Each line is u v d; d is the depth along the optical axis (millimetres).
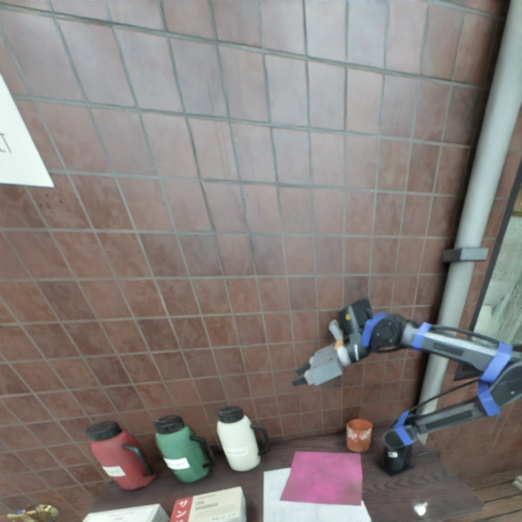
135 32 364
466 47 452
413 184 548
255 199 498
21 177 411
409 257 631
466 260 601
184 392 685
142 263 511
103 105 392
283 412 803
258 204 503
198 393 697
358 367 777
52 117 387
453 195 579
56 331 539
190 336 610
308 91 436
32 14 337
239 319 615
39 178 416
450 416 550
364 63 433
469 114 505
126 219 469
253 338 649
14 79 361
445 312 686
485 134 494
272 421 812
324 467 739
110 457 597
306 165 488
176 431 610
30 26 342
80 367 589
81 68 369
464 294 654
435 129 505
